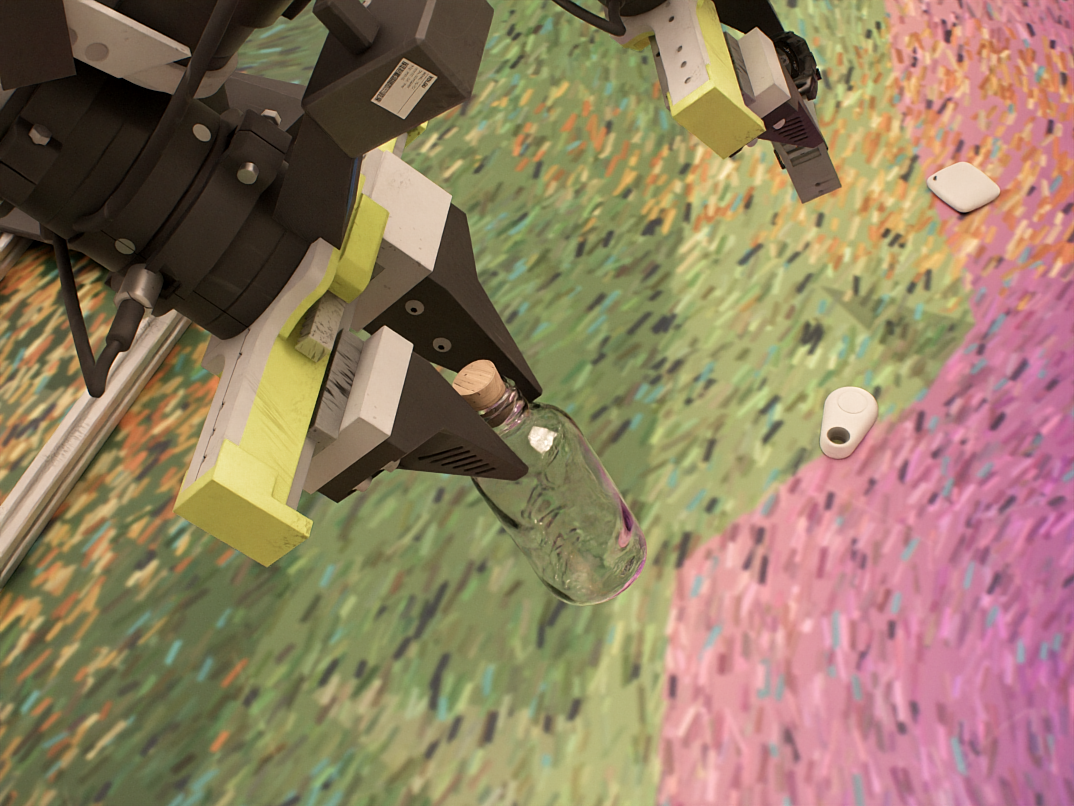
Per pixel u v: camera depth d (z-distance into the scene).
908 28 1.162
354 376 0.499
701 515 0.885
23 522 0.876
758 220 1.033
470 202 1.055
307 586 0.866
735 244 1.020
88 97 0.451
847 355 0.956
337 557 0.877
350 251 0.489
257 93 1.074
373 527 0.889
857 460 0.905
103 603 0.863
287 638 0.845
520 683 0.822
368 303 0.543
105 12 0.419
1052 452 0.902
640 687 0.817
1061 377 0.938
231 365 0.487
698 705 0.809
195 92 0.427
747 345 0.964
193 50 0.445
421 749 0.800
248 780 0.791
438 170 1.077
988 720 0.794
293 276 0.486
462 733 0.805
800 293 0.990
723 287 0.996
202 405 0.952
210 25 0.418
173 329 0.982
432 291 0.535
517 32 1.173
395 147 0.571
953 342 0.959
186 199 0.471
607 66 1.142
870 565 0.858
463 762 0.794
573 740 0.799
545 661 0.830
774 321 0.976
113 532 0.894
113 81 0.462
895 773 0.778
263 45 1.179
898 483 0.893
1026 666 0.812
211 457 0.455
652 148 1.083
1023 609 0.835
